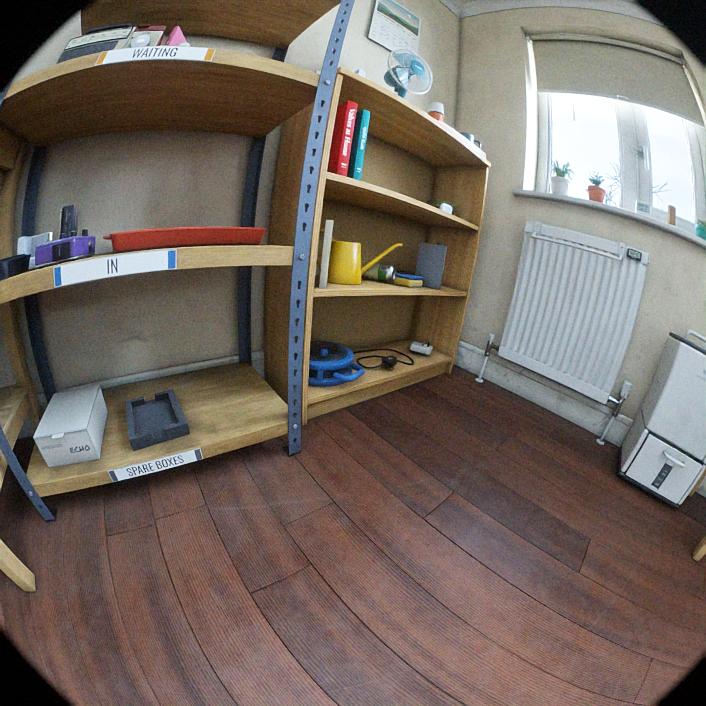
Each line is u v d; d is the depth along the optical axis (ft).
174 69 0.664
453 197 3.570
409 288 3.076
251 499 1.738
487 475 2.239
